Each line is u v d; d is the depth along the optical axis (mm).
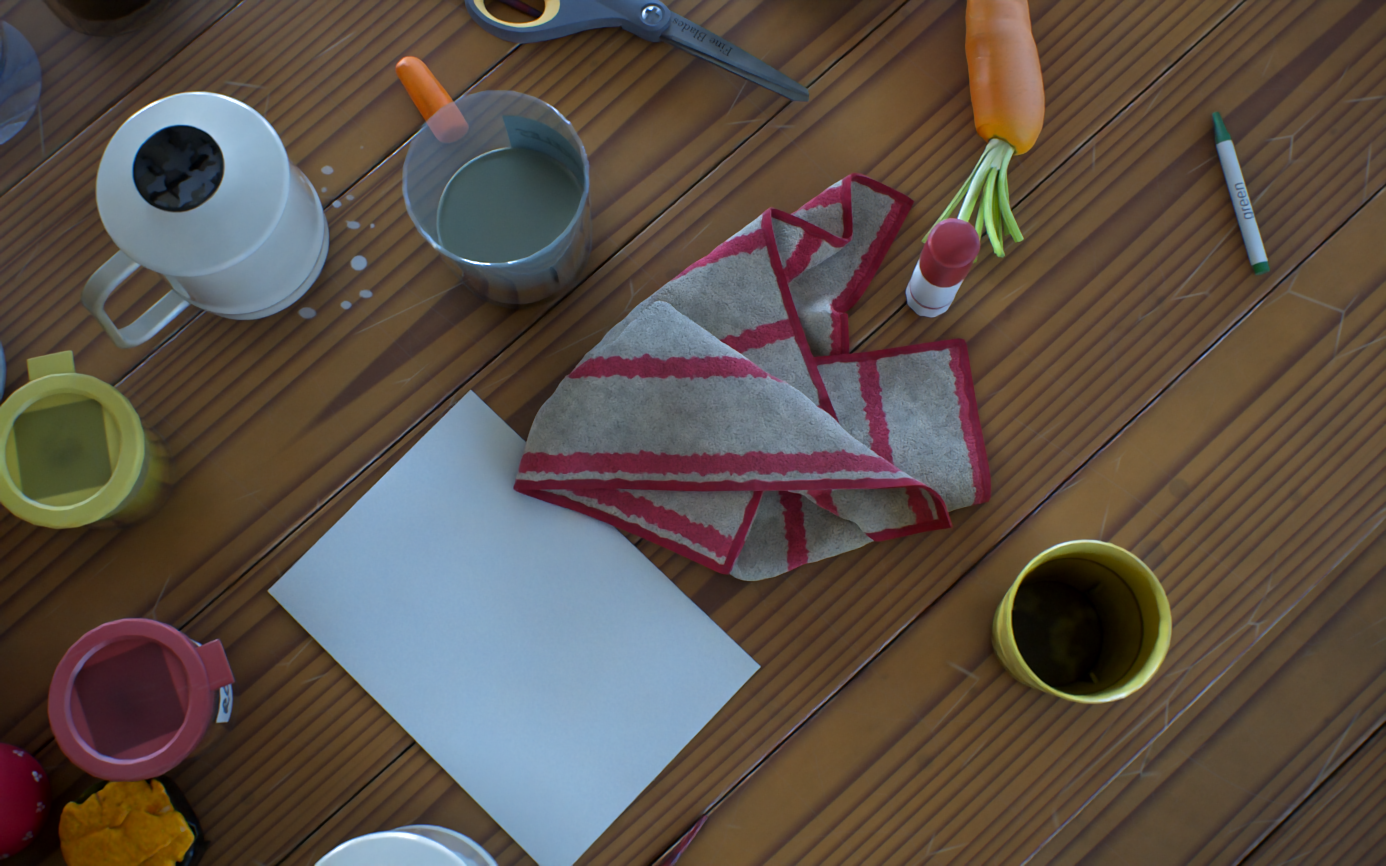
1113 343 869
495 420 867
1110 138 891
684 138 897
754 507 832
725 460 834
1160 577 845
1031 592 841
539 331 877
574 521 856
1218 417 860
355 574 853
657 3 896
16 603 855
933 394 864
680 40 895
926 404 862
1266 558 846
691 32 896
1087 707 833
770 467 831
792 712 836
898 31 906
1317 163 886
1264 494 852
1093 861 1098
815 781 829
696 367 838
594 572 850
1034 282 877
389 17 914
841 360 865
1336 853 1095
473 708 838
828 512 848
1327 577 1131
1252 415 860
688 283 865
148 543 860
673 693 837
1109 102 895
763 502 852
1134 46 901
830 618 845
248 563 857
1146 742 829
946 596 846
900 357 868
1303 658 1120
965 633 842
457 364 875
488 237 851
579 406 841
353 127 902
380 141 900
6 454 793
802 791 828
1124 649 795
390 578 852
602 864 823
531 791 830
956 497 846
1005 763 829
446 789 832
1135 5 906
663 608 846
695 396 837
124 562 858
